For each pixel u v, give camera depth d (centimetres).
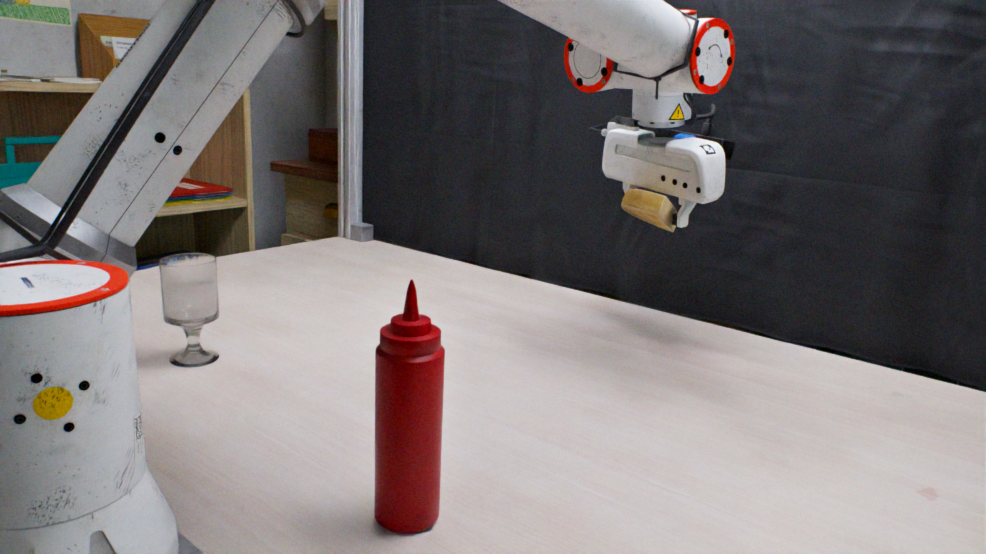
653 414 81.8
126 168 54.3
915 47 92.8
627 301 136.4
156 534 48.4
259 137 226.8
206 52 56.0
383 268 138.1
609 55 71.6
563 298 125.2
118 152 53.9
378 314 111.0
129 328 45.8
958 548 59.3
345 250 150.6
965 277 94.6
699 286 116.9
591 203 127.8
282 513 59.2
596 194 127.1
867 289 102.1
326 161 191.6
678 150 91.8
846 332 105.2
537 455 71.2
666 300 120.3
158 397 78.6
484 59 136.1
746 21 105.2
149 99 50.5
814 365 100.0
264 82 224.0
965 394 92.5
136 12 188.3
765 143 107.3
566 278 132.9
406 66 149.2
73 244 52.1
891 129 96.6
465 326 107.9
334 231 185.8
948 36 89.8
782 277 108.4
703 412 83.0
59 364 40.8
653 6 69.3
